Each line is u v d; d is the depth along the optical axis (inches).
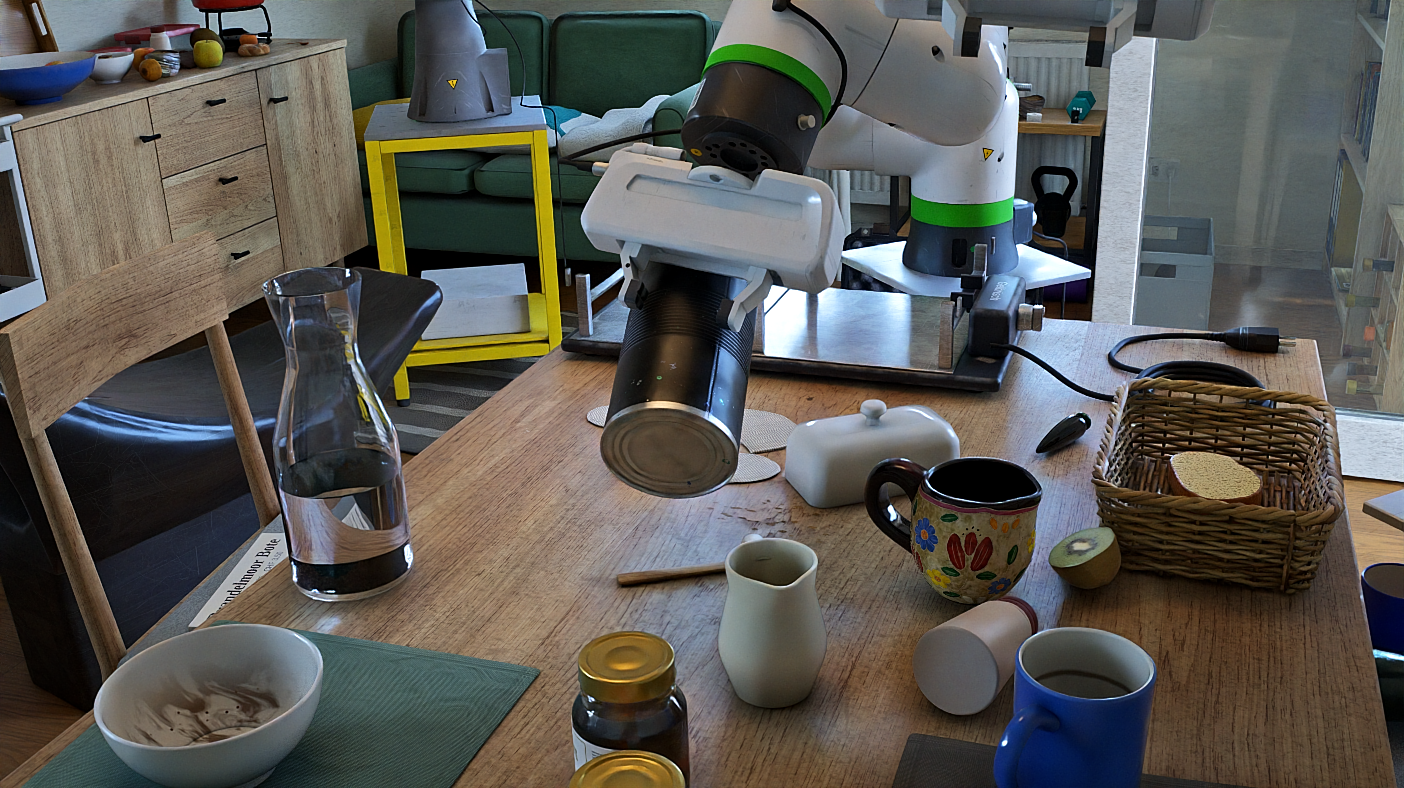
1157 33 31.55
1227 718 35.15
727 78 40.25
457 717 36.13
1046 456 50.48
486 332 135.79
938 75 41.70
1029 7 32.21
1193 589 41.25
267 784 33.68
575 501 48.19
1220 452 48.59
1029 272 70.35
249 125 144.90
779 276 39.82
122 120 127.27
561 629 40.29
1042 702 30.17
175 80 133.31
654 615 40.87
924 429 47.82
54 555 82.11
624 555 44.40
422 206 167.08
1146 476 48.37
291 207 153.31
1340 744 33.94
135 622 88.41
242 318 163.72
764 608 34.95
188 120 135.85
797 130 40.21
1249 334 59.72
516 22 179.07
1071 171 165.04
